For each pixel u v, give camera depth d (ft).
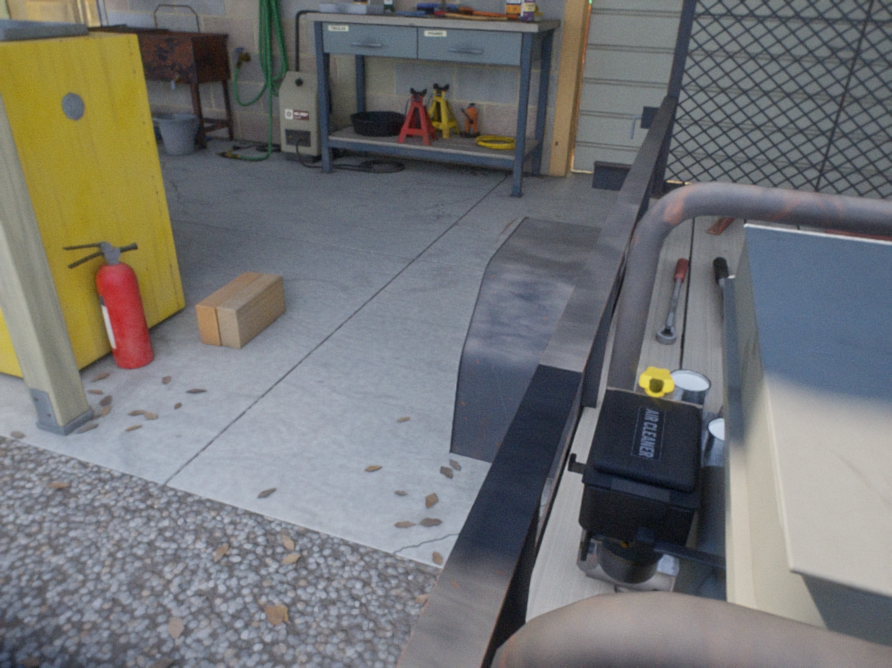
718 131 12.566
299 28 13.968
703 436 3.413
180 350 6.818
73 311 6.108
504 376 4.040
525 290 4.173
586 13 12.395
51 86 5.482
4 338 5.985
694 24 11.930
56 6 18.367
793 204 1.688
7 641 3.811
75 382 5.507
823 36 11.363
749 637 0.521
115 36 5.992
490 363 4.063
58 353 5.294
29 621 3.944
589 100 13.104
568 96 12.749
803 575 0.664
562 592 2.513
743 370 1.208
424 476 5.186
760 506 0.851
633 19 12.222
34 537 4.516
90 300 6.269
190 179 12.524
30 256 4.901
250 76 14.853
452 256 9.375
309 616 4.021
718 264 5.293
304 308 7.766
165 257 7.110
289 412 5.899
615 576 1.858
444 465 5.311
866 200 1.650
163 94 15.843
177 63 13.933
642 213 5.644
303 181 12.621
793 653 0.510
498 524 1.364
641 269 1.893
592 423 3.492
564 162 13.332
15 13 16.657
